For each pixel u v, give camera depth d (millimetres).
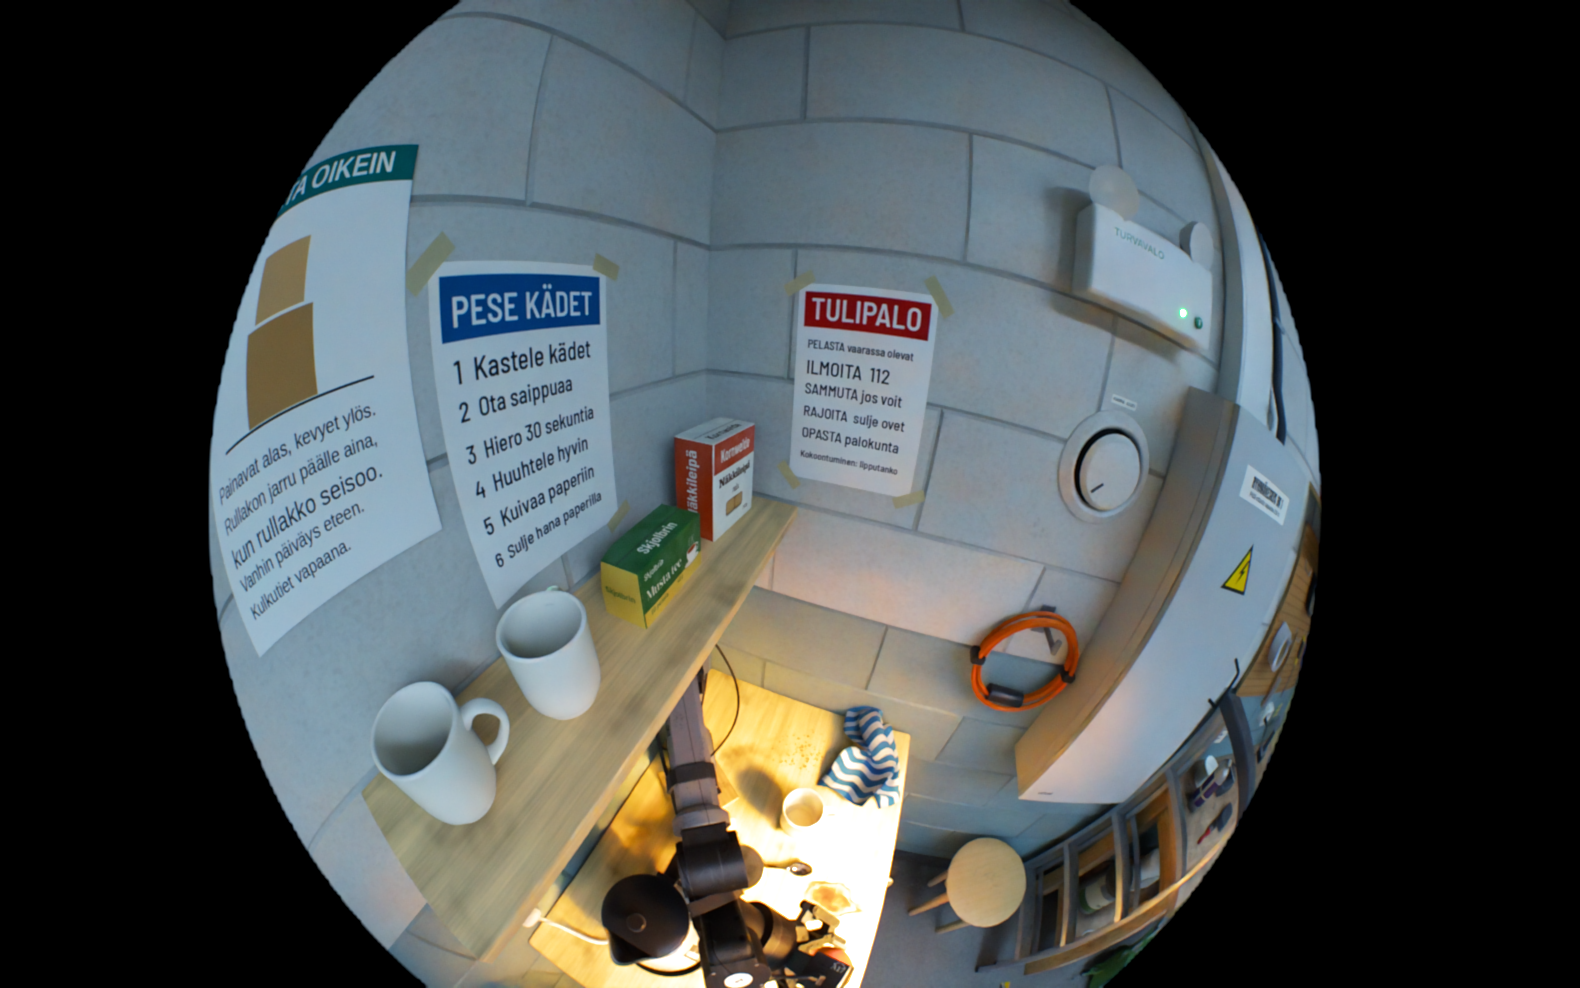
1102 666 453
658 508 457
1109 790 460
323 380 117
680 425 583
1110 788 457
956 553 574
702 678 399
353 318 127
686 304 515
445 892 109
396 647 200
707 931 191
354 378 142
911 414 520
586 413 384
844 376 536
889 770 652
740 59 363
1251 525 210
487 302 234
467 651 275
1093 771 461
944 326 453
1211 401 252
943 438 515
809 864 518
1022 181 321
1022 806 749
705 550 514
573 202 277
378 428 170
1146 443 371
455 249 189
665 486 579
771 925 238
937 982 595
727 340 583
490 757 198
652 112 312
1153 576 372
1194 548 283
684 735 336
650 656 345
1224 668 274
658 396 509
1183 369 303
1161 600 340
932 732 750
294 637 104
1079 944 309
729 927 196
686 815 266
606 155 287
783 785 664
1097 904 478
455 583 260
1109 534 448
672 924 288
